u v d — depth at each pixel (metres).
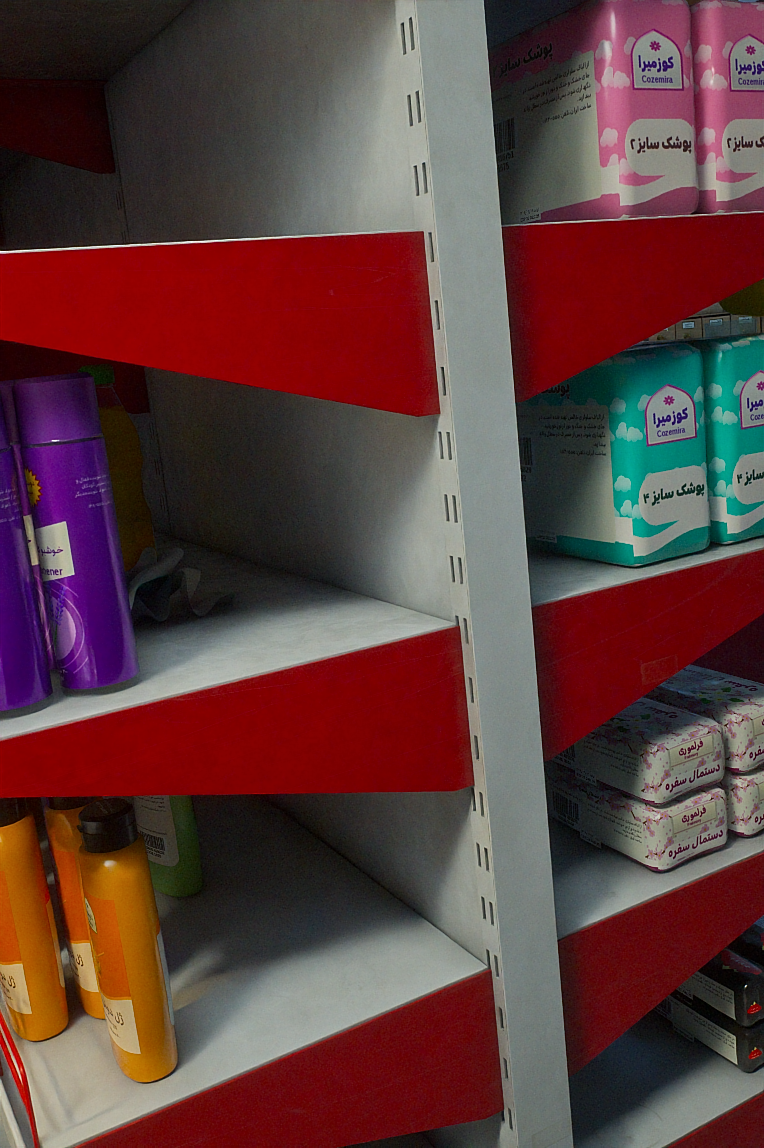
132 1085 0.859
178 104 1.220
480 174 0.840
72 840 0.917
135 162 1.375
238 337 0.781
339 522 1.067
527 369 0.904
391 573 0.994
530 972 0.966
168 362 0.759
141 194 1.378
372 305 0.829
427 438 0.897
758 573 1.065
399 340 0.844
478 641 0.894
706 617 1.039
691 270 0.976
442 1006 0.945
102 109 1.423
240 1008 0.946
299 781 0.850
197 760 0.806
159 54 1.241
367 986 0.958
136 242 1.428
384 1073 0.924
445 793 0.984
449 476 0.876
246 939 1.057
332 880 1.156
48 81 1.362
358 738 0.871
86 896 0.849
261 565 1.245
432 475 0.901
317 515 1.107
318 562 1.126
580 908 1.049
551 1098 0.997
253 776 0.830
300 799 1.293
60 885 0.936
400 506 0.957
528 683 0.924
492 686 0.907
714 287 0.992
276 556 1.219
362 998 0.941
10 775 0.742
